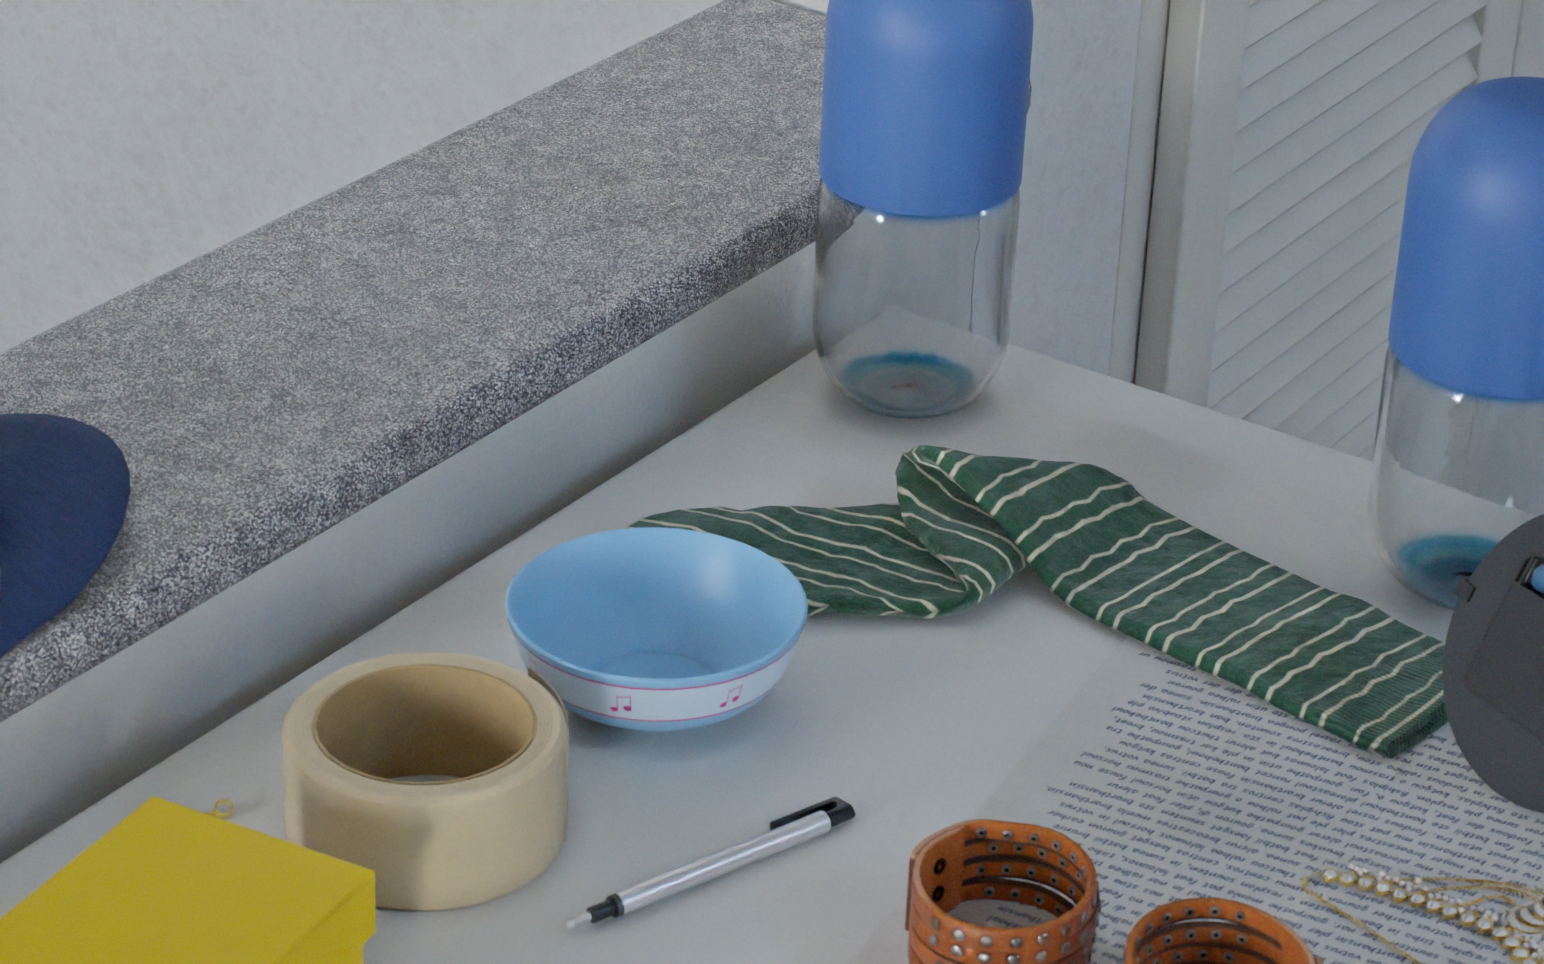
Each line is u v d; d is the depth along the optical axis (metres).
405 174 1.610
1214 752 1.326
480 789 1.210
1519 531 1.322
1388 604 1.426
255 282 1.509
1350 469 1.523
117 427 1.394
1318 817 1.292
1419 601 1.429
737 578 1.371
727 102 1.693
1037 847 1.227
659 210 1.585
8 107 2.177
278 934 1.120
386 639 1.379
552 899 1.234
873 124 1.469
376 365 1.446
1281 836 1.280
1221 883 1.254
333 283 1.510
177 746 1.354
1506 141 1.322
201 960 1.107
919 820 1.283
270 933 1.120
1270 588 1.421
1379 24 2.053
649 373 1.551
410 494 1.430
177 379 1.430
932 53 1.448
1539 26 2.251
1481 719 1.318
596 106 1.684
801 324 1.647
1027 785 1.303
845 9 1.463
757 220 1.579
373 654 1.369
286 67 2.030
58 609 1.266
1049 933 1.174
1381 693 1.354
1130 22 1.832
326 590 1.403
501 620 1.394
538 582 1.355
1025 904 1.239
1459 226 1.333
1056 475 1.455
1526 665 1.292
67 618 1.270
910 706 1.349
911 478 1.453
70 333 1.462
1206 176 1.912
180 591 1.308
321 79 2.018
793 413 1.551
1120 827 1.282
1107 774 1.311
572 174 1.615
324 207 1.576
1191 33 1.859
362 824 1.211
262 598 1.370
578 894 1.237
